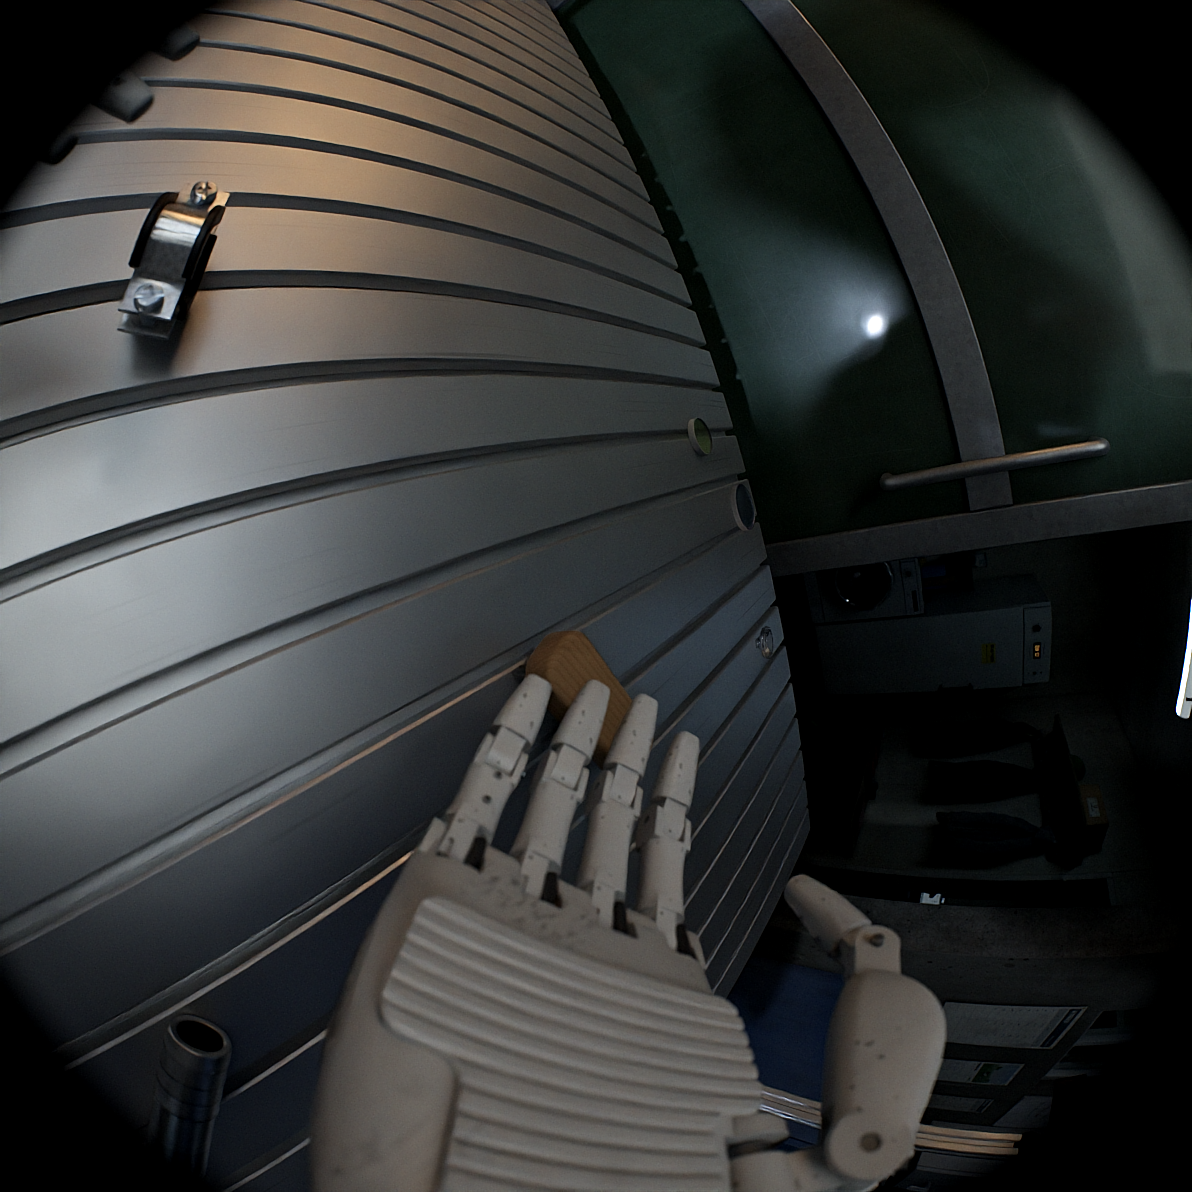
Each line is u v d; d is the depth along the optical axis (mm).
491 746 130
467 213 235
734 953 408
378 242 189
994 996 639
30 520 84
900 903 907
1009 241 304
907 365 450
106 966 76
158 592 120
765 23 302
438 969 55
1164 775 1239
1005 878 1629
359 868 172
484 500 233
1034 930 617
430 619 204
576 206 326
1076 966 485
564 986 64
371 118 178
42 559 89
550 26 348
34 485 84
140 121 80
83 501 99
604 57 447
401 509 198
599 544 298
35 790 76
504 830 220
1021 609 2237
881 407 491
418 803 188
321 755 170
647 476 349
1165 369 231
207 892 115
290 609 158
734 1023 68
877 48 255
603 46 436
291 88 135
